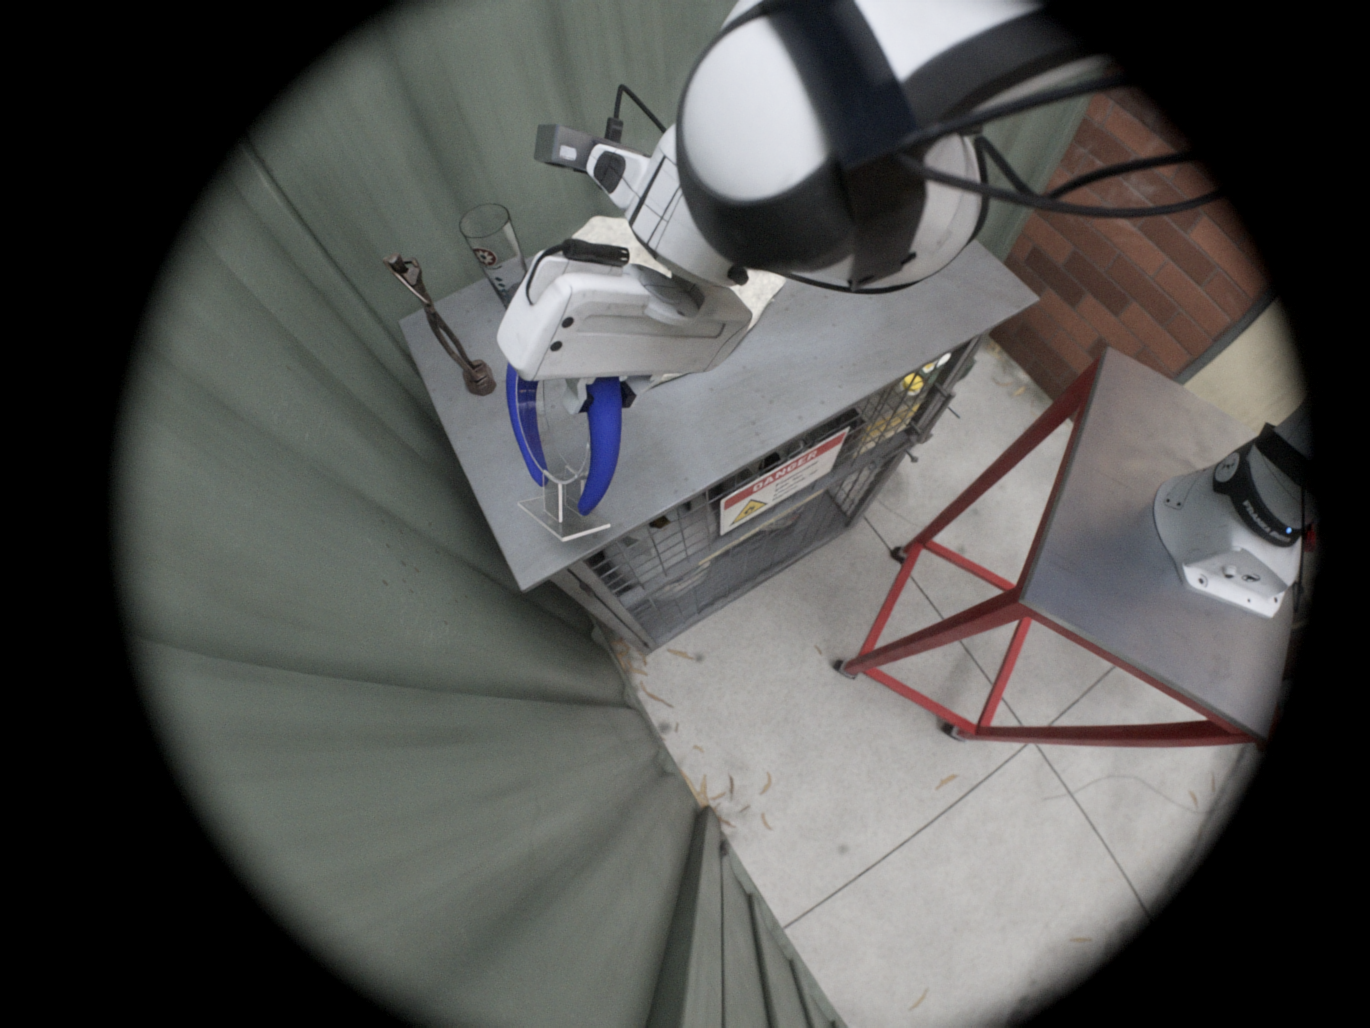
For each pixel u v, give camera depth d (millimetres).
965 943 1239
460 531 717
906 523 1691
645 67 650
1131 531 596
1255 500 464
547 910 362
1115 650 546
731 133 166
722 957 577
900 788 1399
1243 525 490
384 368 768
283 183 521
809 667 1528
